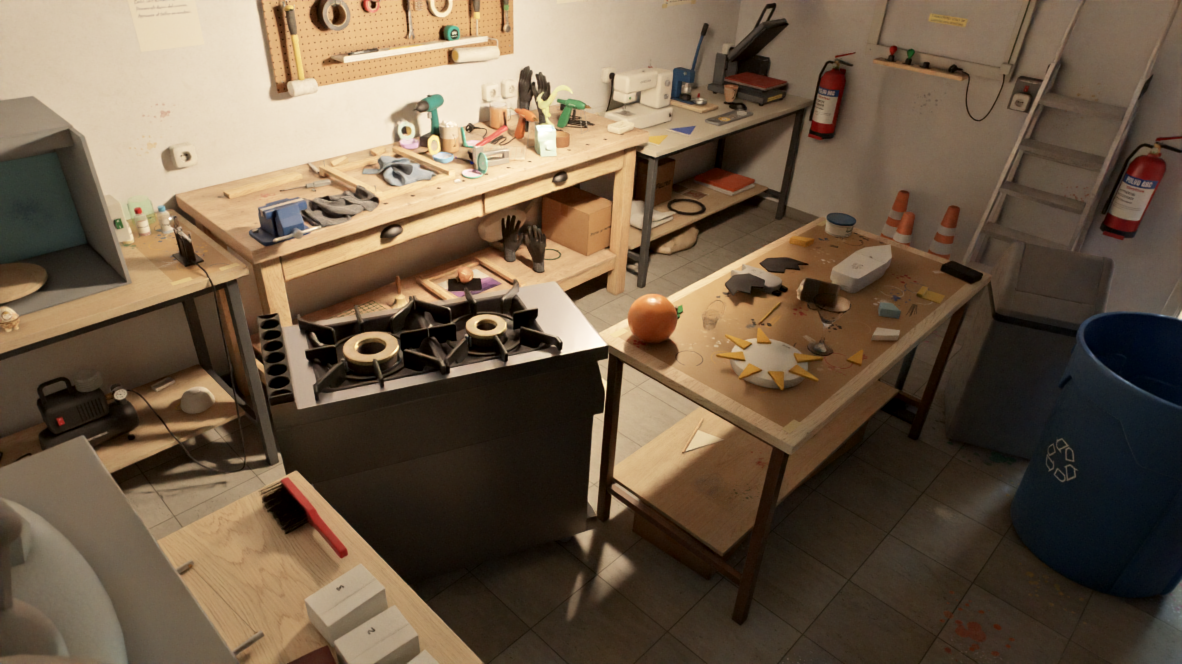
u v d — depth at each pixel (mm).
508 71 3643
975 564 2585
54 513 647
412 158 3103
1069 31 3548
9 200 2286
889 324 2405
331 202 2680
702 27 4587
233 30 2673
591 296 4057
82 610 521
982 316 3019
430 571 2297
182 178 2754
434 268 3734
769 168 5057
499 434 2119
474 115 3604
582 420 2224
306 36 2846
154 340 2927
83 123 2459
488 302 2296
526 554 2542
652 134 3914
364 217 2654
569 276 3734
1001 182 3860
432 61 3288
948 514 2782
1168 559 2367
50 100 2370
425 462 2063
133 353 2888
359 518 2071
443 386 1953
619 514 2714
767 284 2539
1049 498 2526
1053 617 2412
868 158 4548
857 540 2656
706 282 2596
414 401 1940
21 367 2625
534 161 3206
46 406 2427
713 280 2611
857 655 2266
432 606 2352
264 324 2055
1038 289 2768
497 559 2519
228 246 2715
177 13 2523
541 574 2473
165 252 2471
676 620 2345
